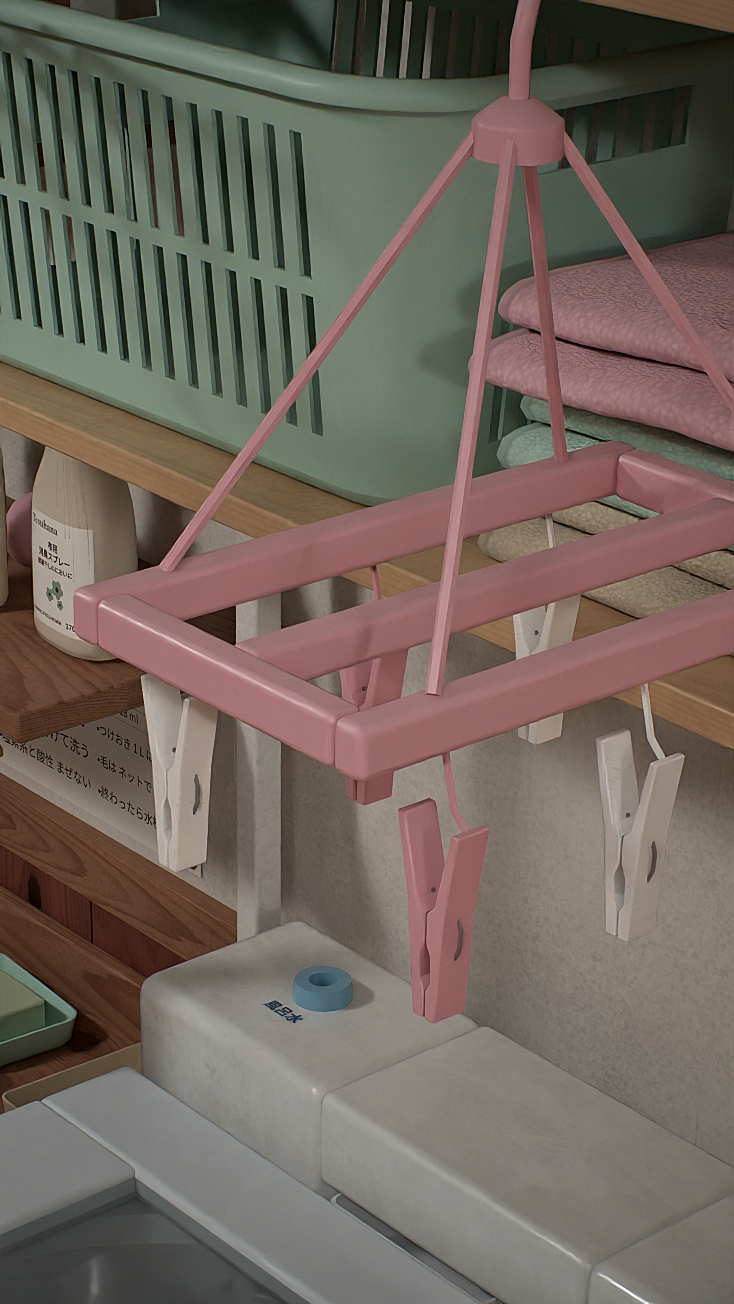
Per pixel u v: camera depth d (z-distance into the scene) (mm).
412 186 1251
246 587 879
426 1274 1595
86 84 1378
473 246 1270
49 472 1834
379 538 909
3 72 1428
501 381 1213
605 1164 1608
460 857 791
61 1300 1686
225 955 1820
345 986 1761
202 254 1354
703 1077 1713
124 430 1431
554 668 802
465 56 1531
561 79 1250
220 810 2033
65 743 2165
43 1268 1674
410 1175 1623
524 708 798
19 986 2160
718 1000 1686
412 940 813
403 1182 1630
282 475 1373
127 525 1832
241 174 1311
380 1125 1643
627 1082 1767
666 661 831
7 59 1546
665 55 1291
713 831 1655
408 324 1281
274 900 1921
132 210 1620
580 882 1755
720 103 1339
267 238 1312
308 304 1627
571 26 1471
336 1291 1579
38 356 1492
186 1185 1672
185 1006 1767
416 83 1225
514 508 944
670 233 1351
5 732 1798
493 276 801
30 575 1996
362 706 931
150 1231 1684
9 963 2217
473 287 1280
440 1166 1606
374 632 836
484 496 933
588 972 1770
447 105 1224
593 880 1745
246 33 1630
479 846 795
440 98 1224
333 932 1965
